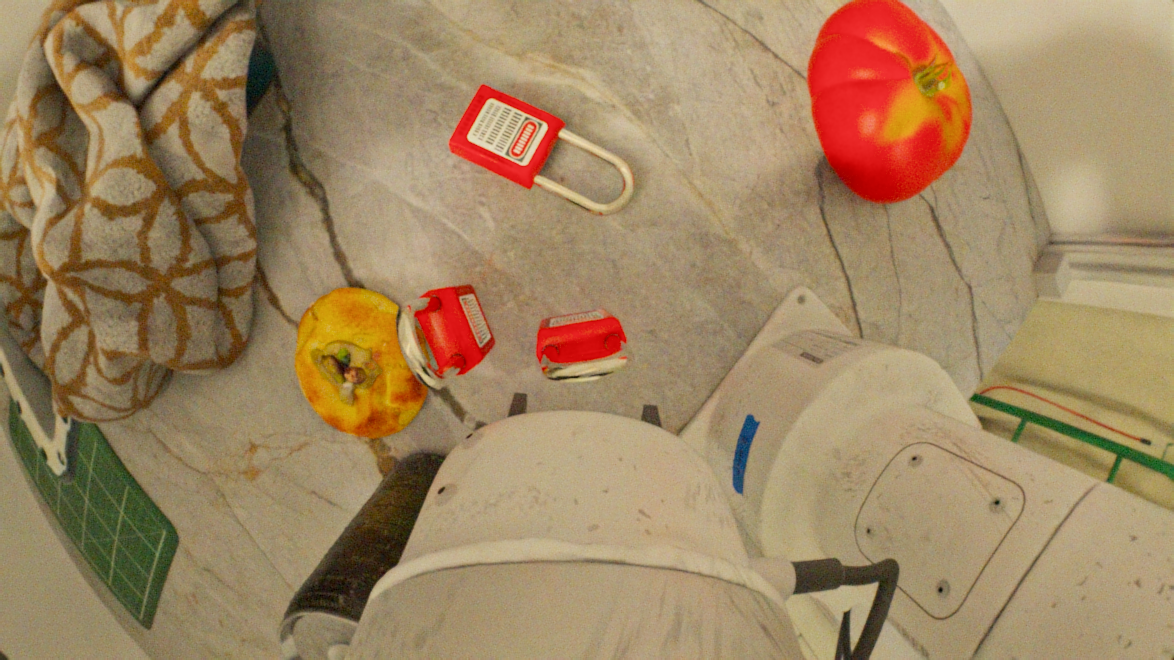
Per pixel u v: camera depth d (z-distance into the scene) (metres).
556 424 0.093
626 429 0.093
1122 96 0.104
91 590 0.217
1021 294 0.240
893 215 0.223
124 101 0.091
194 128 0.113
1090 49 0.110
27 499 0.189
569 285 0.216
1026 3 0.137
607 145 0.208
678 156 0.211
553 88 0.202
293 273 0.204
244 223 0.159
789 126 0.212
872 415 0.148
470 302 0.192
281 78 0.188
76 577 0.207
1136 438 0.338
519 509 0.069
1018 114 0.208
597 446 0.085
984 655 0.057
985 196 0.227
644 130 0.208
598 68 0.202
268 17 0.180
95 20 0.065
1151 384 0.343
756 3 0.201
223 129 0.120
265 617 0.231
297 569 0.227
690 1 0.199
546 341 0.174
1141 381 0.371
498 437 0.091
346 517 0.224
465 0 0.191
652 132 0.208
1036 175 0.224
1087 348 0.511
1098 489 0.056
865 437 0.141
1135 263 0.142
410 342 0.125
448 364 0.153
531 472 0.078
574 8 0.196
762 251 0.220
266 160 0.194
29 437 0.192
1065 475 0.068
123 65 0.086
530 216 0.210
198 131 0.115
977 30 0.193
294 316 0.207
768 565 0.081
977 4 0.176
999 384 0.860
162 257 0.133
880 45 0.153
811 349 0.184
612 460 0.082
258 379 0.210
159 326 0.133
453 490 0.078
